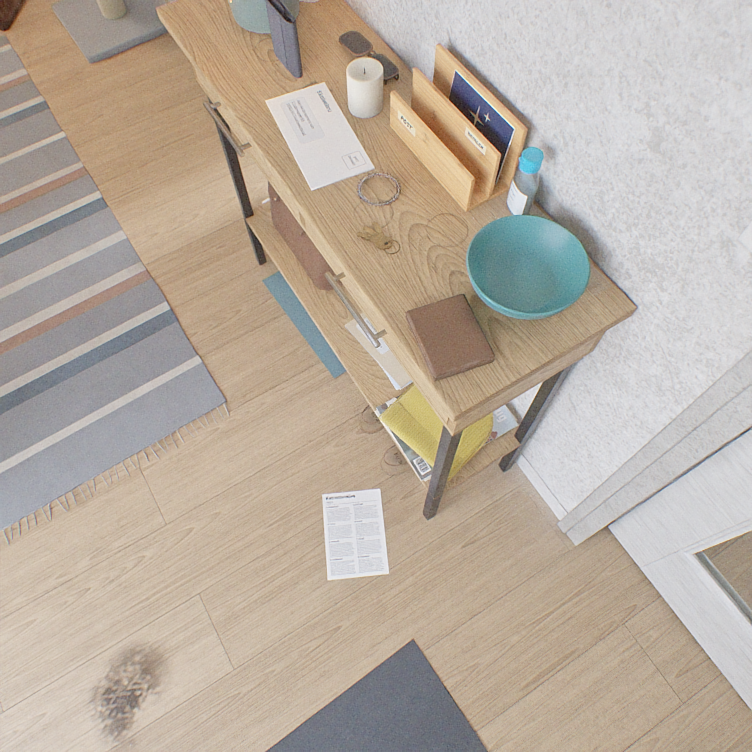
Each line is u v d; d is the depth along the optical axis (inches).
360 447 64.82
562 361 38.66
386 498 62.41
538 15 30.90
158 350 70.08
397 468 62.93
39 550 60.81
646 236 31.85
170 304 72.98
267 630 57.24
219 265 75.30
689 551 49.93
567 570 59.05
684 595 53.66
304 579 59.15
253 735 53.58
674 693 54.38
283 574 59.38
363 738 53.19
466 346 33.18
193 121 86.03
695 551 49.26
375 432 65.29
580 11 28.51
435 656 56.02
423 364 33.64
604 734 53.12
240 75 43.89
